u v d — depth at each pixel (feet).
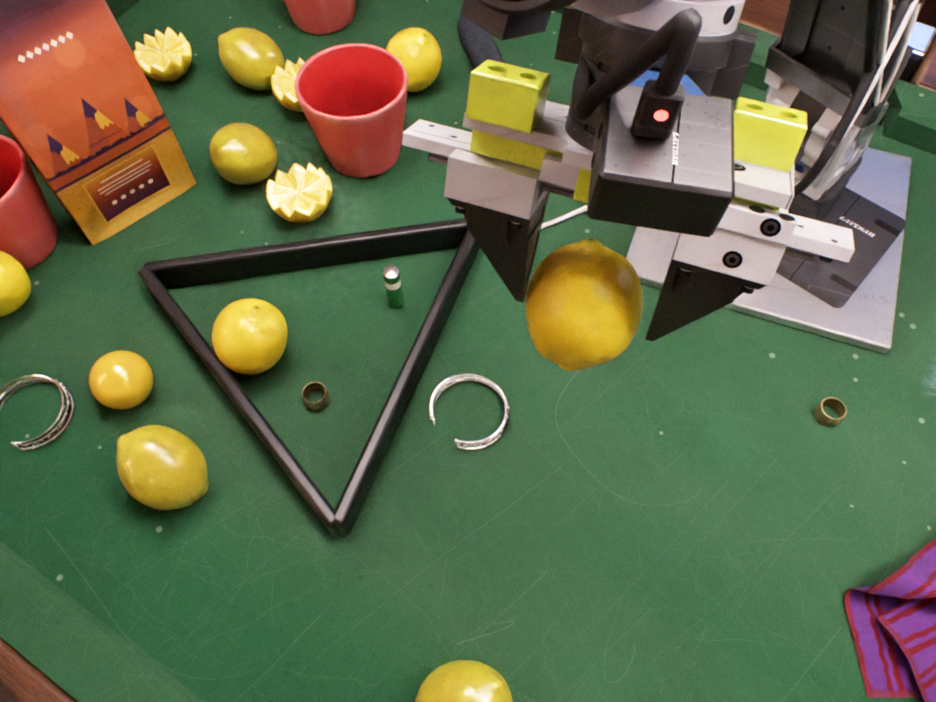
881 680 1.771
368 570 1.921
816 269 2.283
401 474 2.050
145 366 2.098
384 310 2.319
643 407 2.141
